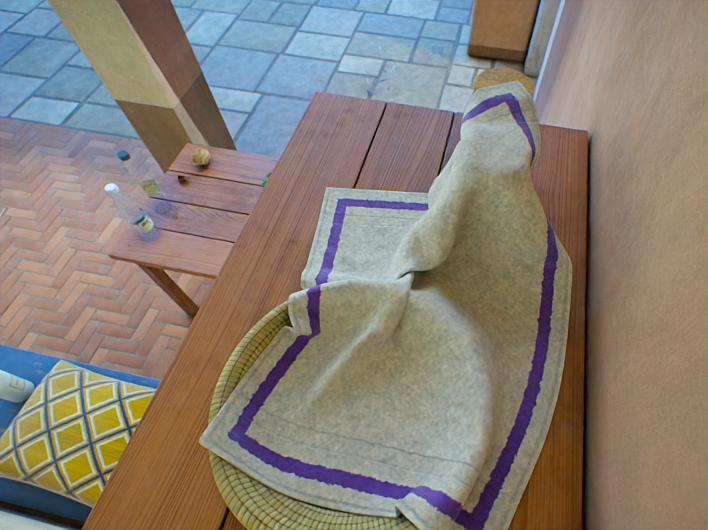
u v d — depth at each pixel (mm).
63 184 2269
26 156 2372
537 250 517
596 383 472
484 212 503
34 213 2167
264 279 561
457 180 474
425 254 516
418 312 476
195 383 490
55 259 2026
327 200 628
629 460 364
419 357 485
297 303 477
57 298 1920
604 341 473
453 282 557
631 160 502
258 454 431
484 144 480
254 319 532
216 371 497
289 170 662
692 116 374
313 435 451
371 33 3024
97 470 1037
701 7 398
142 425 466
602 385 454
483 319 528
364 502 418
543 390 486
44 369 1274
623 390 401
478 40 2772
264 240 593
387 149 687
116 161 2358
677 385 314
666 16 481
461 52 2908
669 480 301
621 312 443
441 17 3131
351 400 471
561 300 537
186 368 499
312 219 613
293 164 668
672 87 428
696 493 269
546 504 430
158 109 1829
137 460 447
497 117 517
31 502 1095
